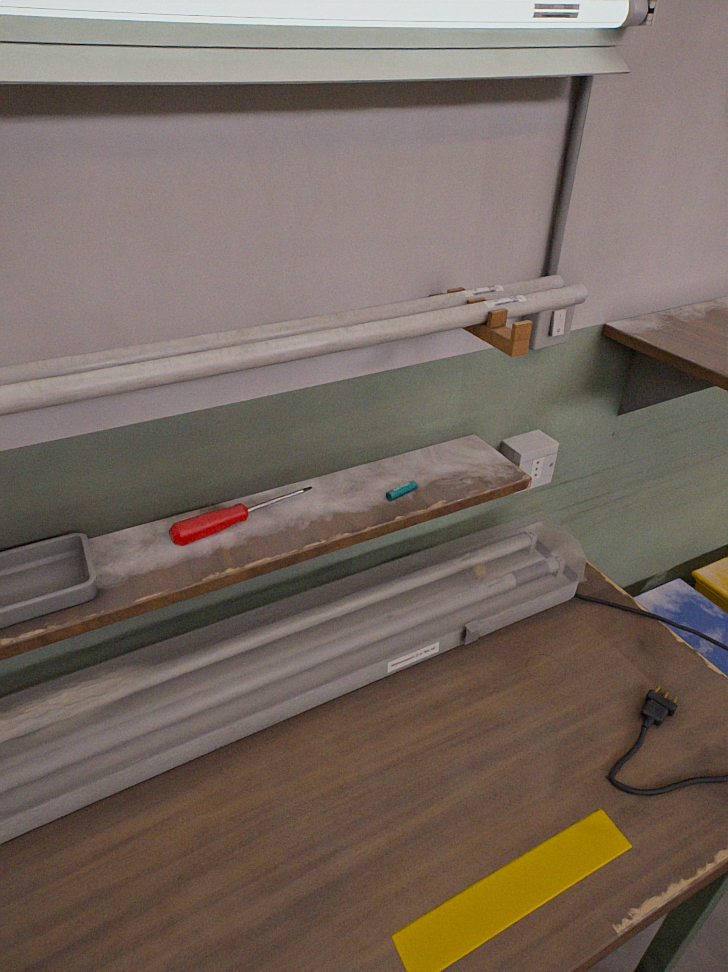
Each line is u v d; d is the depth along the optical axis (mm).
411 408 965
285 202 720
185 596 758
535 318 943
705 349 970
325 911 698
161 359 625
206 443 833
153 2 515
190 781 817
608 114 857
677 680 952
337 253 780
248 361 654
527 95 789
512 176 838
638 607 1074
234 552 804
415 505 889
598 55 747
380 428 957
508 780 820
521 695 926
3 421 704
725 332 1027
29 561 775
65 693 798
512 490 942
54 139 597
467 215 837
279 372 828
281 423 871
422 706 909
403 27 643
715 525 1644
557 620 1048
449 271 869
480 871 732
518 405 1071
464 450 1012
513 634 1022
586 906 705
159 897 709
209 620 1001
